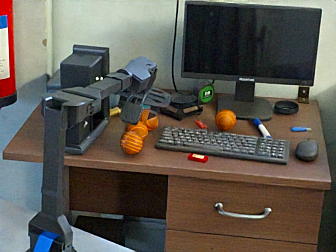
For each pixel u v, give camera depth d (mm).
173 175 2032
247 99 2417
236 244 2085
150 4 2455
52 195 1635
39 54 2487
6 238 1921
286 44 2271
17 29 2465
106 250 1886
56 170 1616
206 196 2042
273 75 2304
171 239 2107
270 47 2279
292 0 2388
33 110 2566
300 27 2251
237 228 2066
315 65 2284
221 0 2418
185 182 2035
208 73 2323
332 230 2672
